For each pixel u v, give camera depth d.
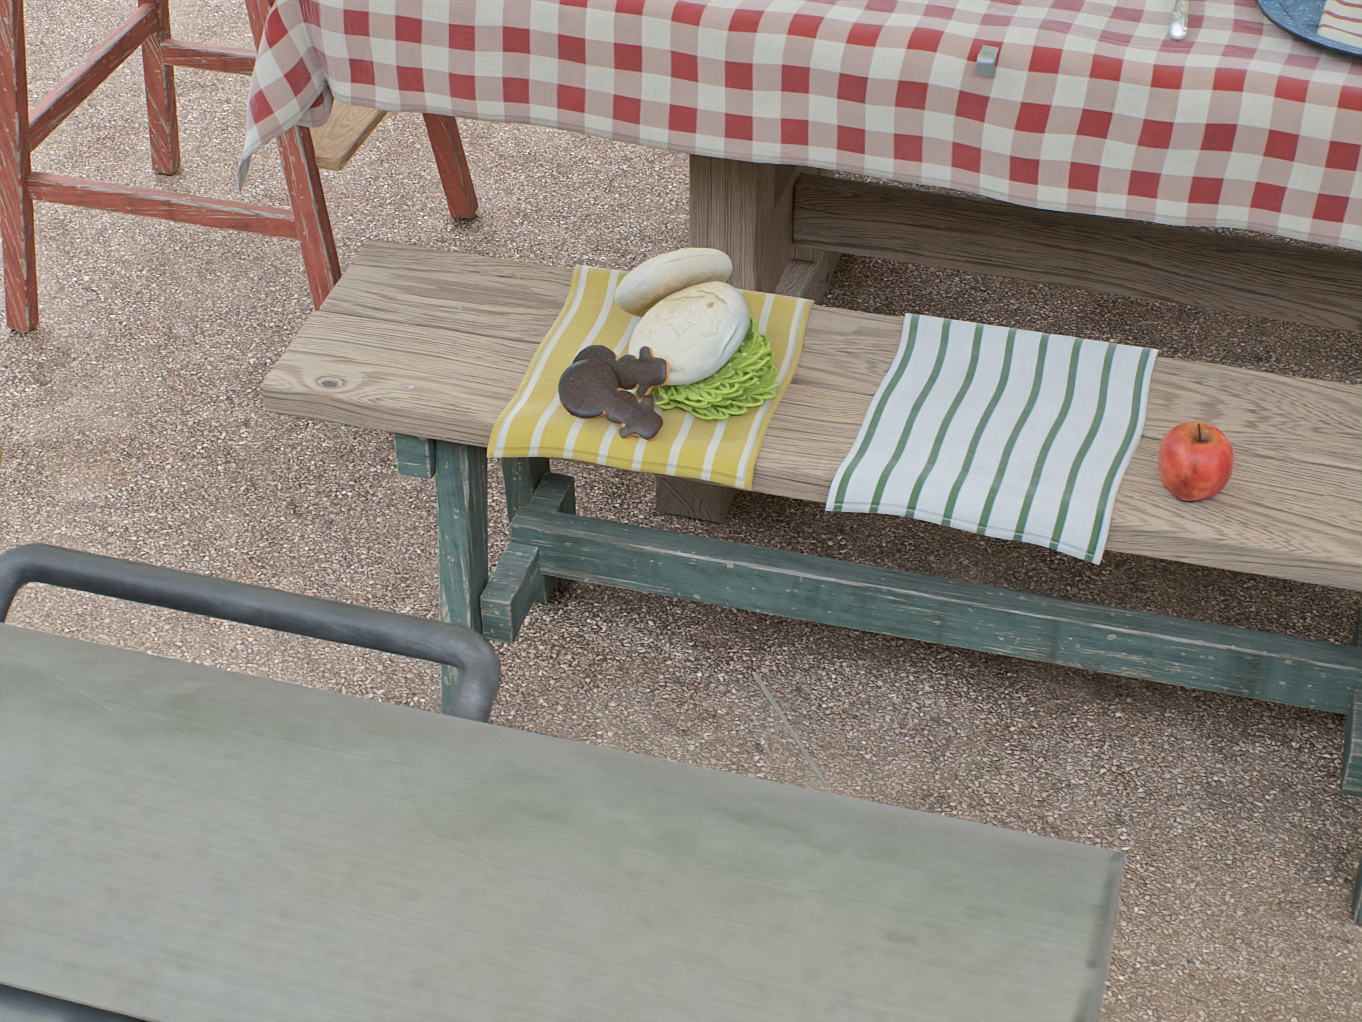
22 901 0.542
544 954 0.531
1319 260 2.822
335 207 3.478
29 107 3.726
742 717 2.612
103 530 2.874
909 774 2.541
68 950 0.531
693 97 2.376
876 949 0.538
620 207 3.477
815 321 2.422
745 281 2.830
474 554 2.440
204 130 3.664
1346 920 2.373
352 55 2.462
